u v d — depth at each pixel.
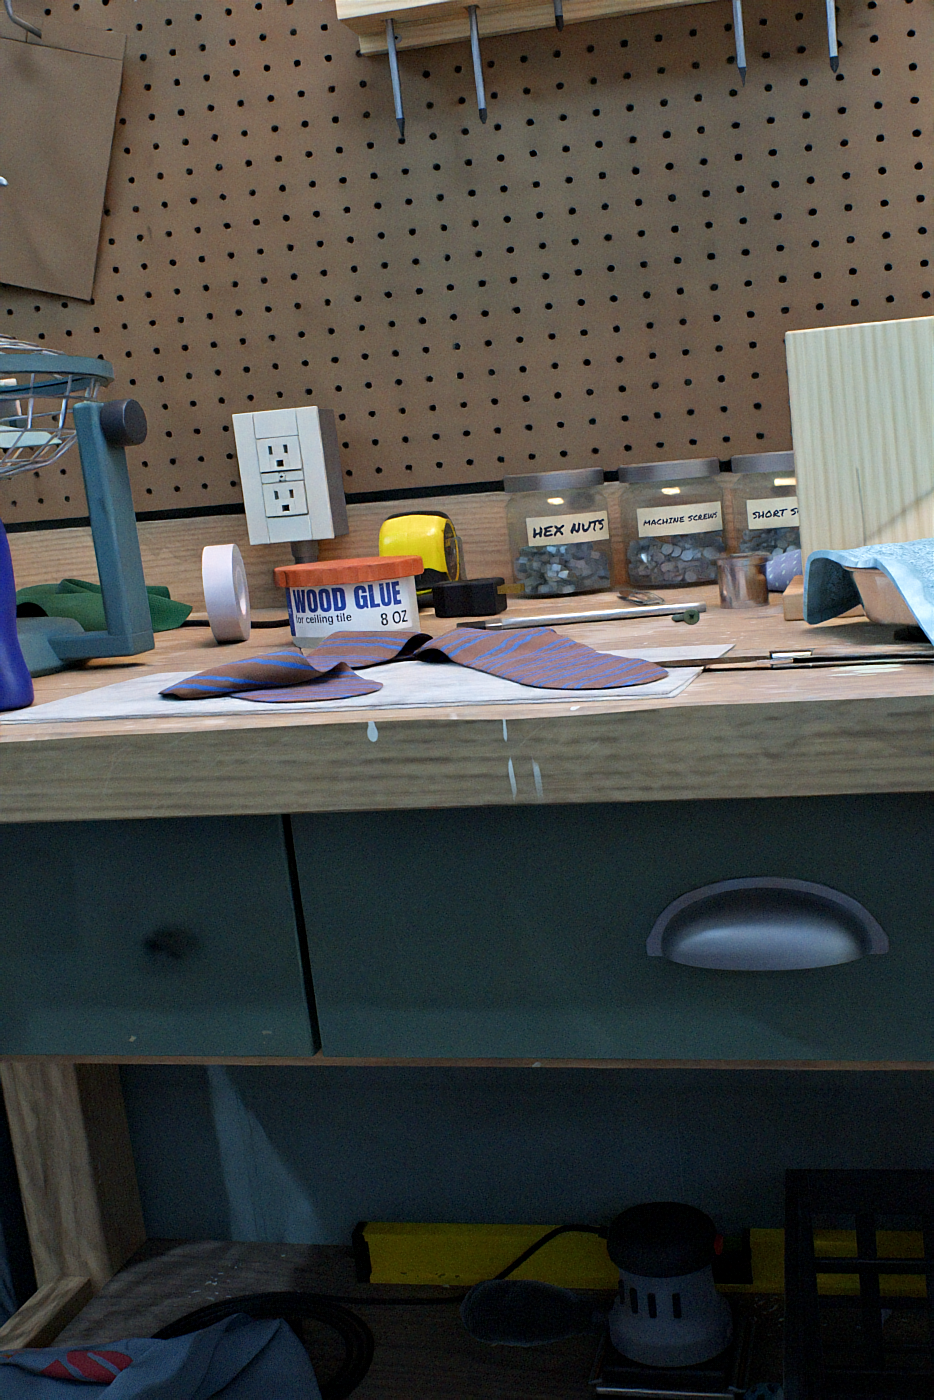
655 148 1.168
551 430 1.229
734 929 0.661
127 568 0.921
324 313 1.252
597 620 0.959
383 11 1.135
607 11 1.144
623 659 0.716
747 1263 1.271
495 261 1.212
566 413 1.224
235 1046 0.755
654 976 0.698
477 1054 0.726
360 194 1.226
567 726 0.627
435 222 1.217
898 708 0.595
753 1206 1.351
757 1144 1.338
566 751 0.629
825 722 0.602
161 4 1.232
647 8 1.140
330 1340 1.260
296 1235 1.464
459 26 1.171
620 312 1.198
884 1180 1.077
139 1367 1.192
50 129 1.253
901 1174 1.074
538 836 0.697
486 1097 1.389
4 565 0.766
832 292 1.160
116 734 0.675
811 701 0.602
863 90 1.126
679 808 0.679
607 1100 1.362
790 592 0.864
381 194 1.222
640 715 0.619
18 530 1.381
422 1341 1.246
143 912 0.752
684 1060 0.724
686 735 0.616
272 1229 1.469
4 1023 0.783
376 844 0.716
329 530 1.226
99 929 0.759
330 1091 1.424
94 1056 0.799
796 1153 1.331
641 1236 1.139
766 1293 1.272
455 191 1.209
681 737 0.617
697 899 0.683
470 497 1.260
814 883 0.670
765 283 1.169
